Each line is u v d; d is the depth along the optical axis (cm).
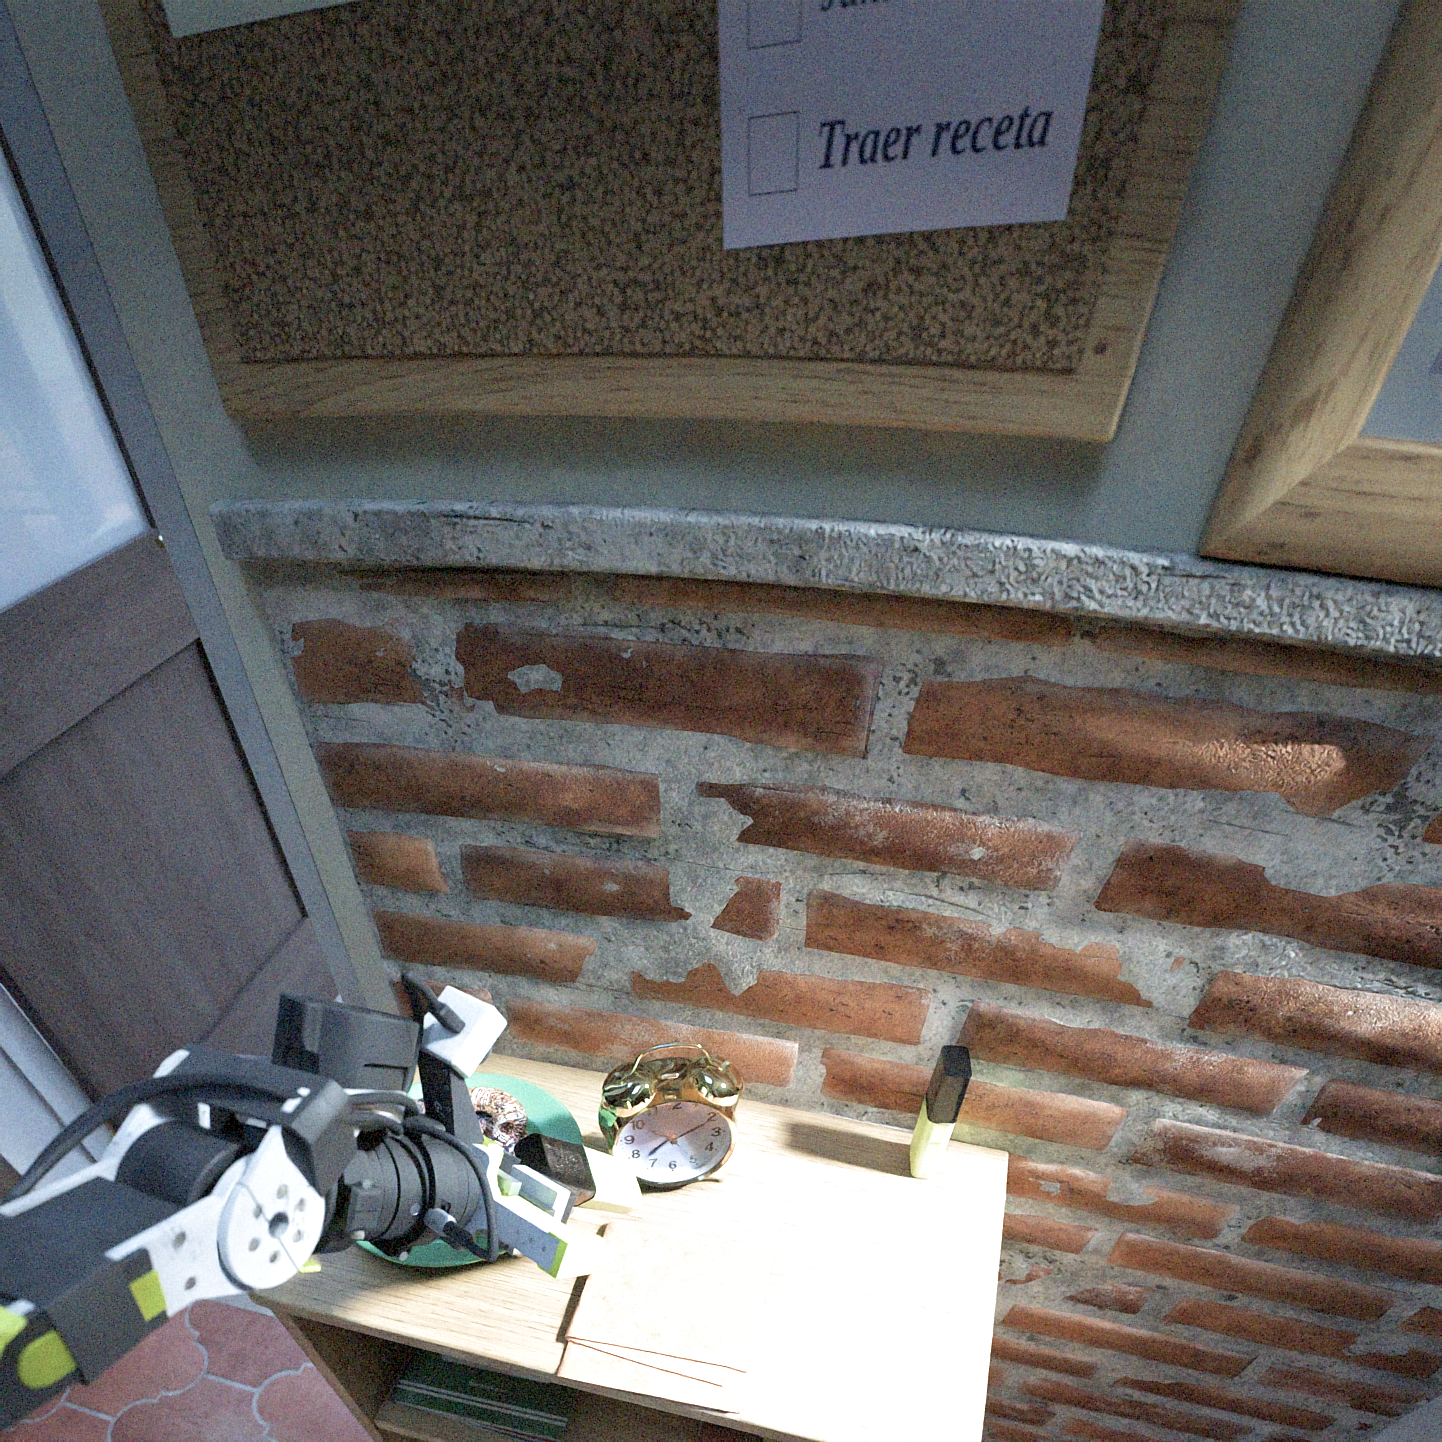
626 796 58.7
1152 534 39.4
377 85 32.3
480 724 57.1
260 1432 153.6
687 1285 68.6
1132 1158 72.9
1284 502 35.7
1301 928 52.5
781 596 45.9
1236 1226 75.9
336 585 51.6
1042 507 39.8
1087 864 53.6
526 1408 92.3
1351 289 29.9
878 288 33.9
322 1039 34.8
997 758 49.9
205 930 170.7
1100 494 38.8
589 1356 65.8
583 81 30.9
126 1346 27.6
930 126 29.6
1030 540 40.0
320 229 36.6
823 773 54.0
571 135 32.3
